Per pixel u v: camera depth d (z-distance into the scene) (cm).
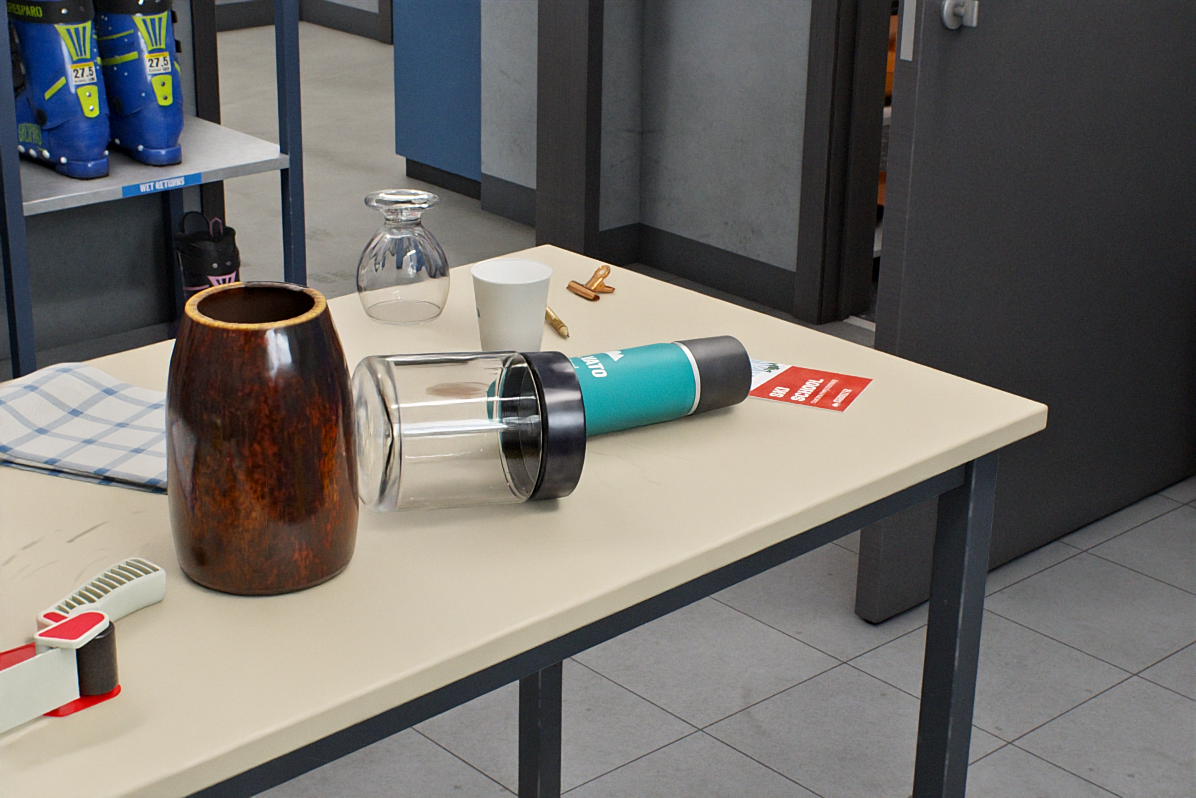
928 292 293.9
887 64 458.8
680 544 161.1
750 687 290.8
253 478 146.4
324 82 662.8
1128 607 317.1
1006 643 305.0
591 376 178.0
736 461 177.3
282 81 347.2
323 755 142.7
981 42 286.0
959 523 194.2
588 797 262.7
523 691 251.0
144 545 158.9
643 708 284.5
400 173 556.1
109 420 181.7
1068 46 301.2
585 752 273.1
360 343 204.1
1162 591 322.7
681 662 297.4
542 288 195.9
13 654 141.0
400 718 147.2
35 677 131.7
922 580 314.0
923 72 278.7
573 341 206.0
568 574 155.6
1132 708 287.3
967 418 188.1
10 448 174.2
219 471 146.5
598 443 180.6
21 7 326.3
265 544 148.3
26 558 156.3
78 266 381.3
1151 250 334.1
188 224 367.0
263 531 147.9
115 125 344.4
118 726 133.0
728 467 176.0
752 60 440.0
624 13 457.6
